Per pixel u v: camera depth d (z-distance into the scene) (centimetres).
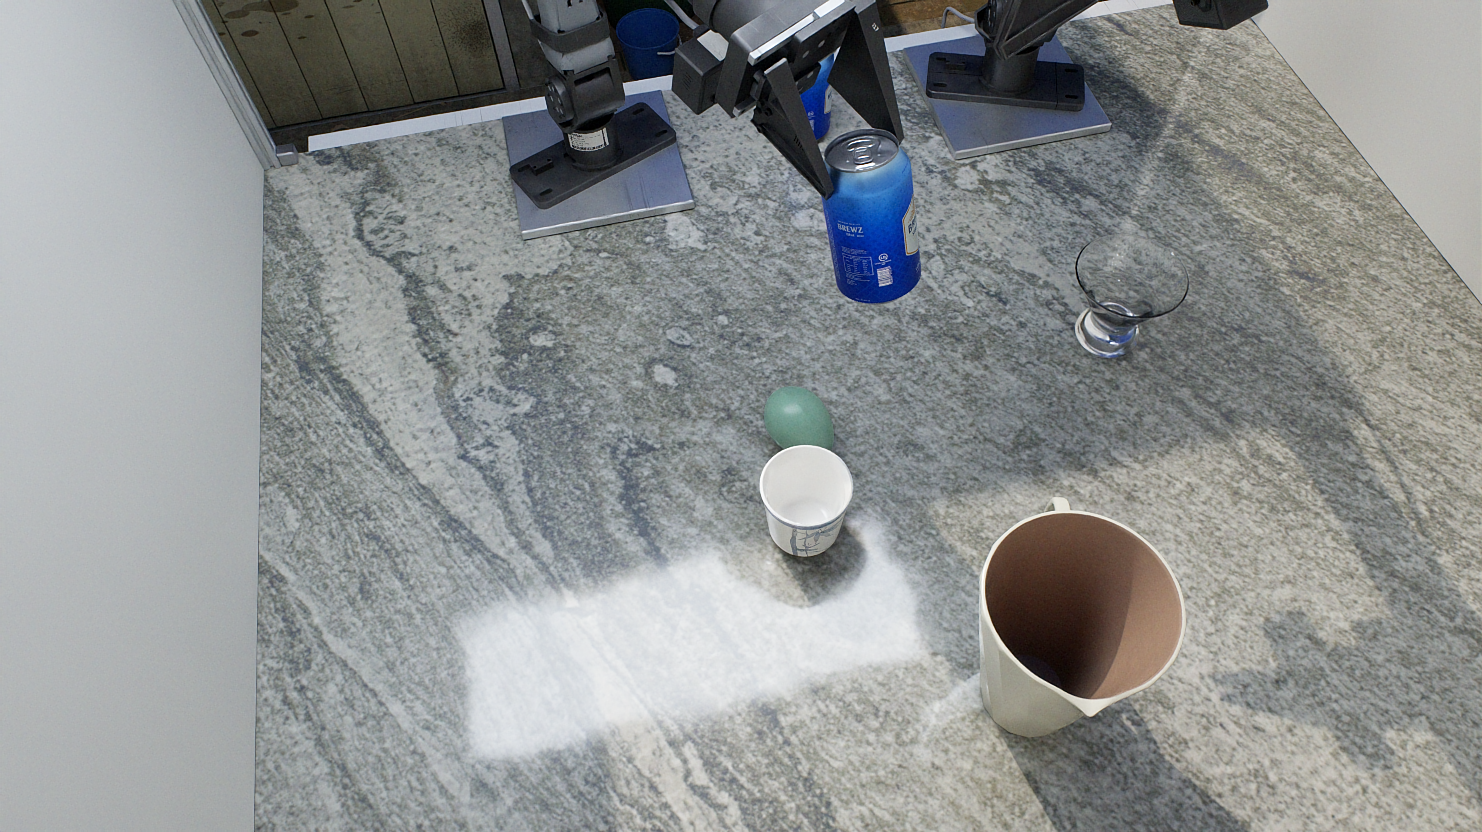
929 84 126.5
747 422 103.1
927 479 99.4
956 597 92.8
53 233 71.2
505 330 109.8
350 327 110.3
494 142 125.3
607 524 97.2
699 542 96.1
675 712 87.5
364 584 94.2
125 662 68.8
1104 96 128.4
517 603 93.0
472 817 83.1
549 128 124.6
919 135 125.0
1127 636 77.8
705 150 124.1
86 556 66.8
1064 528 76.6
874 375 106.0
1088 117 124.4
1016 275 113.0
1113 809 82.8
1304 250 114.4
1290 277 112.3
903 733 86.3
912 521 97.0
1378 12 115.3
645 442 102.0
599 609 92.6
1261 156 122.3
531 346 108.6
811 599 92.9
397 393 105.6
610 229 117.4
